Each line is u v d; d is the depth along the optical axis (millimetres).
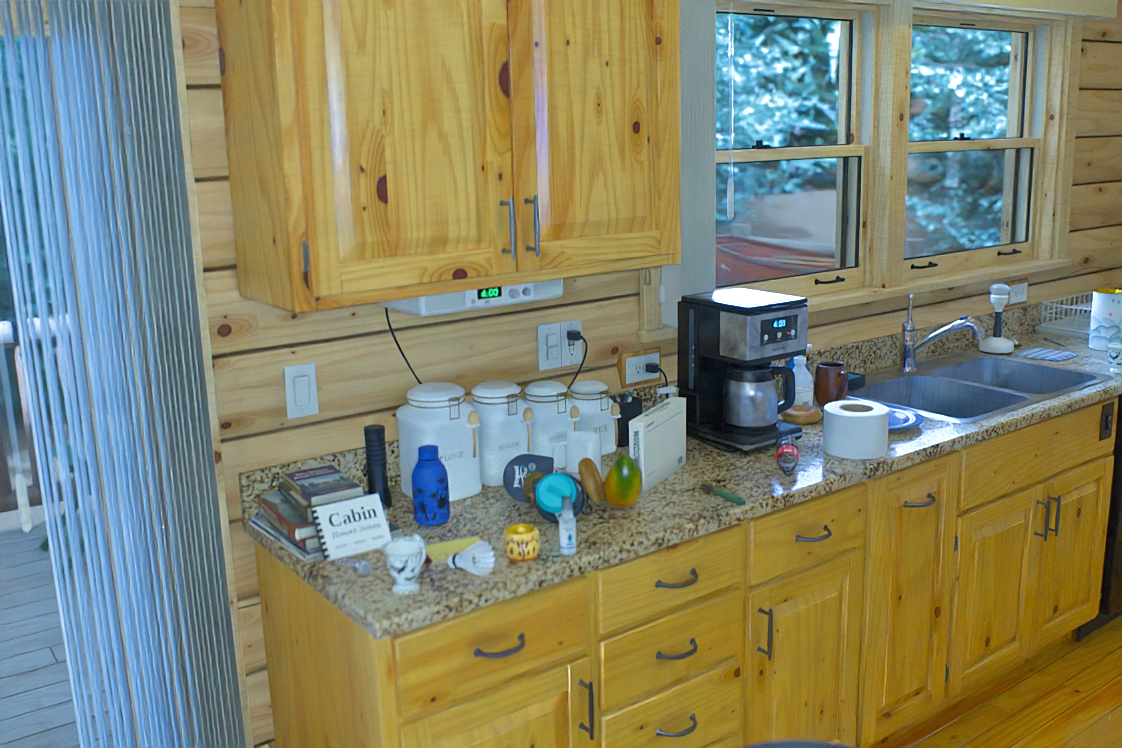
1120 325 3573
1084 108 3968
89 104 1864
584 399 2570
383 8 1912
